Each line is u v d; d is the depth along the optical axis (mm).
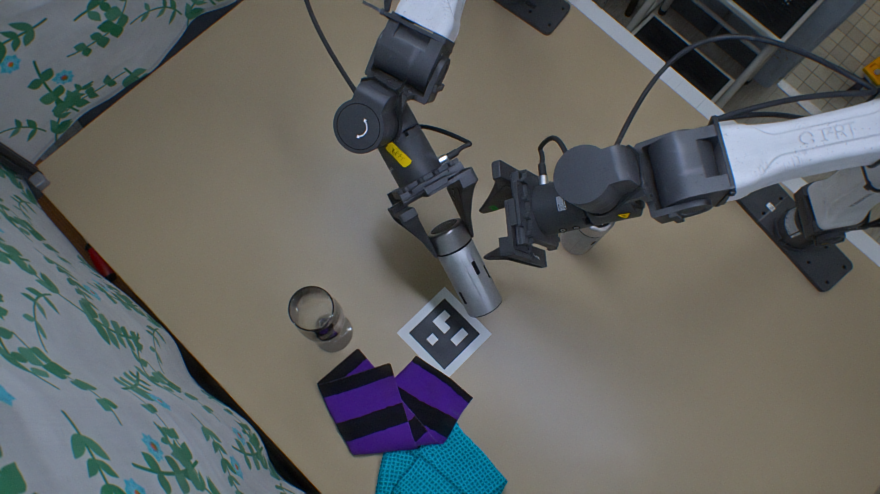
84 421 467
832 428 941
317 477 894
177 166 997
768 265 998
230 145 1009
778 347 967
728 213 1016
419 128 762
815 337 973
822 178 2035
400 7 695
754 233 1010
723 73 1831
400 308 957
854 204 781
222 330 938
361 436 896
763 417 940
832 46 2156
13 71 853
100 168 990
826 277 986
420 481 881
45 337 564
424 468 887
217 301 948
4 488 335
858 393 955
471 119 1037
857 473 926
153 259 959
